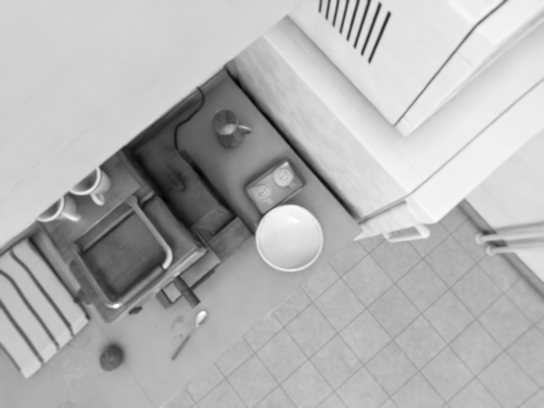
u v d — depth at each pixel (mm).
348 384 1652
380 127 564
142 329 854
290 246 853
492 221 1609
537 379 1612
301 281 850
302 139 839
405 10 362
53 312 851
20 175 265
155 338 849
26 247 869
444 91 398
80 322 855
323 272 1739
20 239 882
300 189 867
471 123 557
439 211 538
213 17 274
